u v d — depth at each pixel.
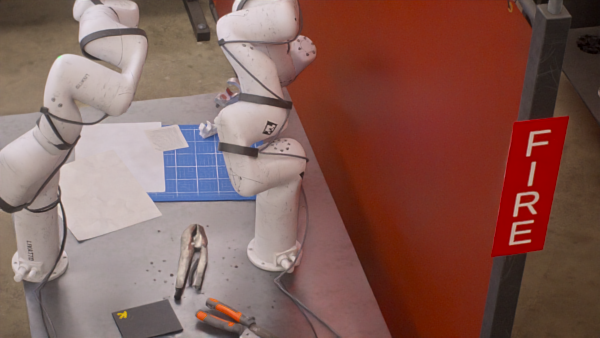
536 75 2.472
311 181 3.694
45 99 3.025
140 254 3.454
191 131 3.824
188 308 3.323
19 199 3.142
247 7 3.358
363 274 3.438
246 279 3.406
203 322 3.291
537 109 2.516
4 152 3.086
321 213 3.601
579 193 5.103
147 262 3.434
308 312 3.332
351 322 3.313
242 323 3.279
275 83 3.247
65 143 3.066
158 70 5.550
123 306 3.317
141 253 3.457
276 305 3.344
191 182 3.663
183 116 3.877
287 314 3.323
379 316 3.332
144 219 3.550
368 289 3.400
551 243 4.892
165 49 5.660
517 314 4.621
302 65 3.668
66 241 3.476
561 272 4.783
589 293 4.711
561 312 4.637
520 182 2.606
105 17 3.109
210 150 3.766
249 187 3.238
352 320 3.318
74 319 3.277
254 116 3.221
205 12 5.874
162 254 3.458
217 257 3.459
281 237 3.390
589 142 5.333
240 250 3.482
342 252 3.494
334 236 3.537
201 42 5.709
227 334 3.265
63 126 3.040
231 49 3.228
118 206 3.580
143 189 3.631
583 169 5.209
